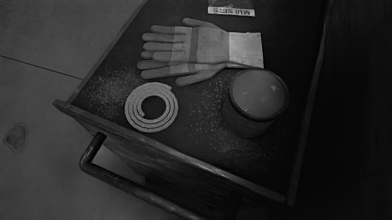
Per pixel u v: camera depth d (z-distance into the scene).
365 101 0.667
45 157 1.246
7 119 1.334
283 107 0.368
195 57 0.488
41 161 1.236
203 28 0.526
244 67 0.505
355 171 0.625
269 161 0.419
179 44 0.503
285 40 0.551
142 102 0.463
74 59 1.539
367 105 0.653
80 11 1.737
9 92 1.412
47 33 1.630
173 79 0.490
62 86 1.444
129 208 1.150
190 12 0.581
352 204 0.601
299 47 0.543
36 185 1.181
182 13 0.578
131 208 1.150
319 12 0.598
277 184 0.402
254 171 0.410
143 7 0.582
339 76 0.859
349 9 0.931
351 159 0.656
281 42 0.548
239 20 0.575
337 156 0.728
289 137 0.441
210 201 0.843
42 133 1.305
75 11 1.735
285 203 0.369
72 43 1.599
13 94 1.407
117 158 1.258
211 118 0.453
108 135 0.498
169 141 0.429
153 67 0.495
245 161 0.418
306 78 0.504
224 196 0.588
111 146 0.633
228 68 0.508
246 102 0.371
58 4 1.760
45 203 1.146
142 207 1.154
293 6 0.605
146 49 0.500
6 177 1.193
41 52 1.555
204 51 0.499
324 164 0.791
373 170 0.562
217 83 0.490
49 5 1.752
